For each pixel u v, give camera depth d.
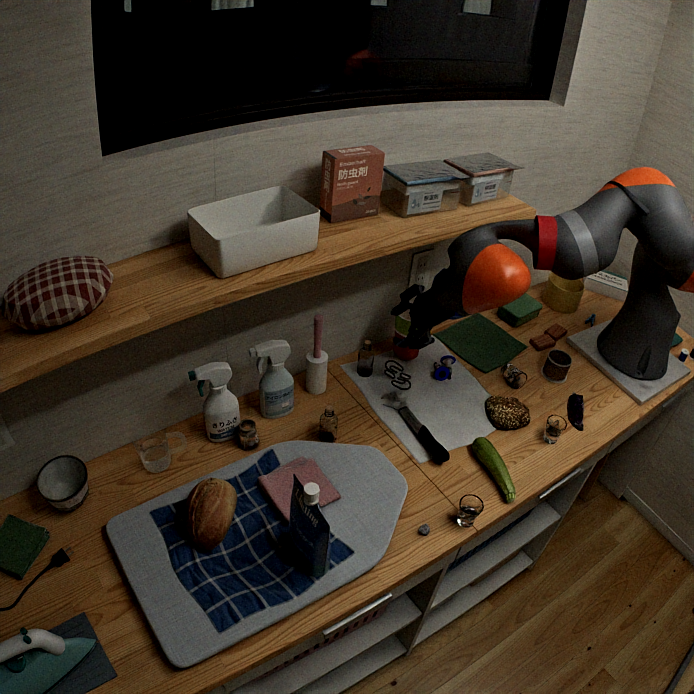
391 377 1.463
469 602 1.903
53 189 0.770
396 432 1.340
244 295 0.917
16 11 0.526
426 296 1.178
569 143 1.470
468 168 1.142
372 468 1.219
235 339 1.249
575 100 1.355
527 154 1.403
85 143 0.753
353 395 1.412
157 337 1.111
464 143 1.250
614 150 1.621
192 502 1.026
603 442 1.383
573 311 1.767
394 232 1.074
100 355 1.046
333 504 1.147
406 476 1.255
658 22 1.295
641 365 1.542
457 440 1.341
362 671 1.699
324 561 0.984
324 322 1.388
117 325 0.814
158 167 0.868
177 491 1.127
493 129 1.269
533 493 1.253
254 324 1.255
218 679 0.901
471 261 1.032
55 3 0.556
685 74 1.369
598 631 1.903
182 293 0.880
